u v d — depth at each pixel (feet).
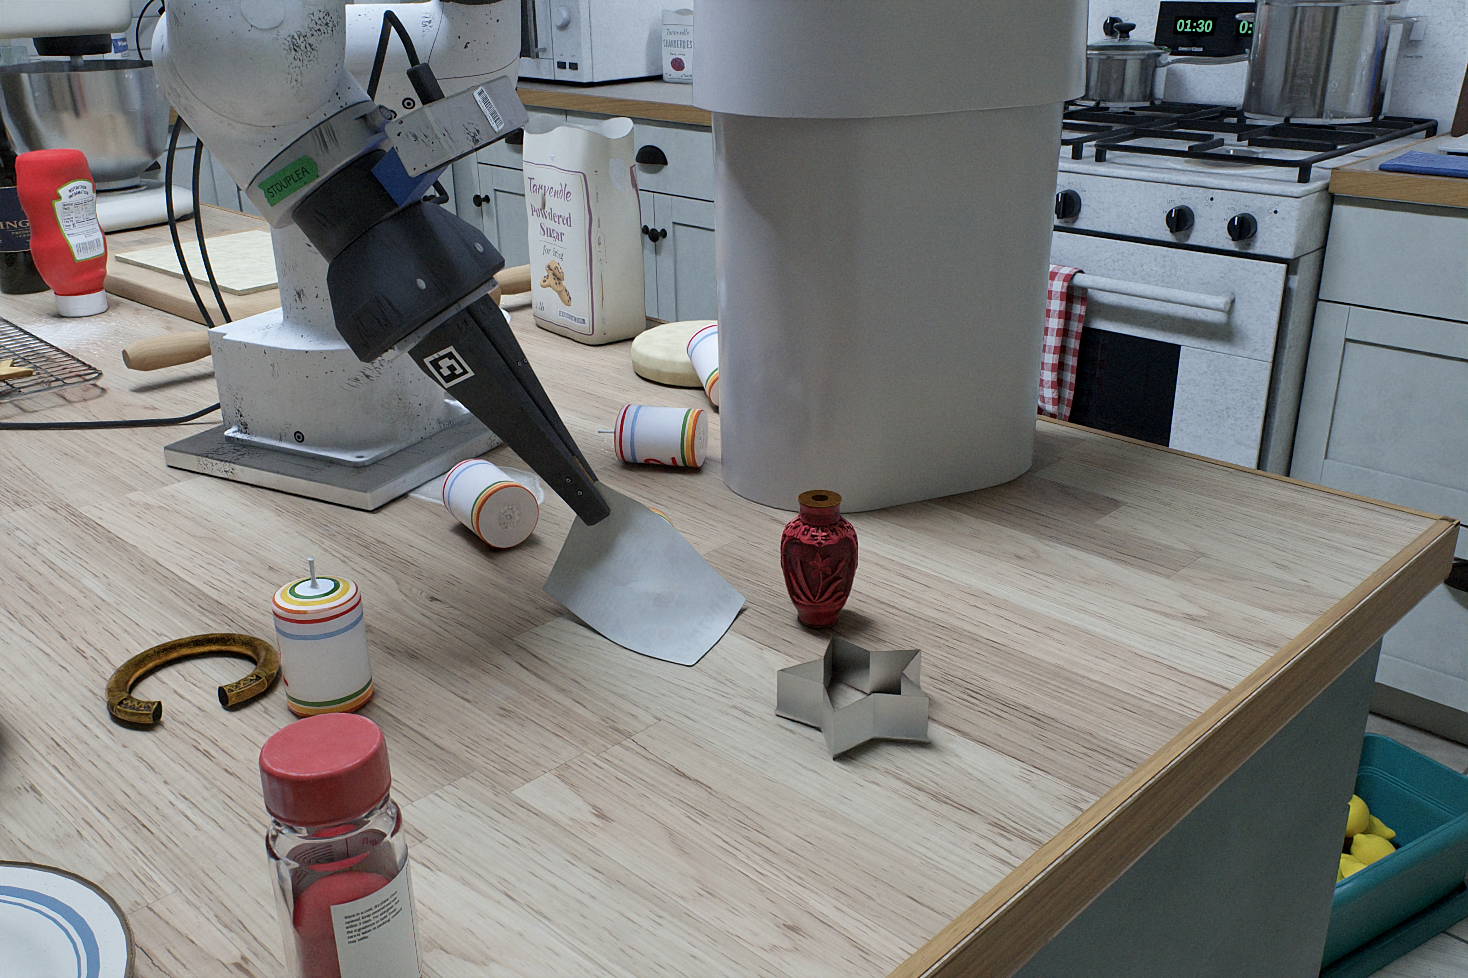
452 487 2.680
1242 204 6.680
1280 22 7.424
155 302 4.406
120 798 1.896
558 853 1.763
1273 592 2.424
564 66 10.738
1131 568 2.523
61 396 3.582
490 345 2.232
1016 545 2.625
